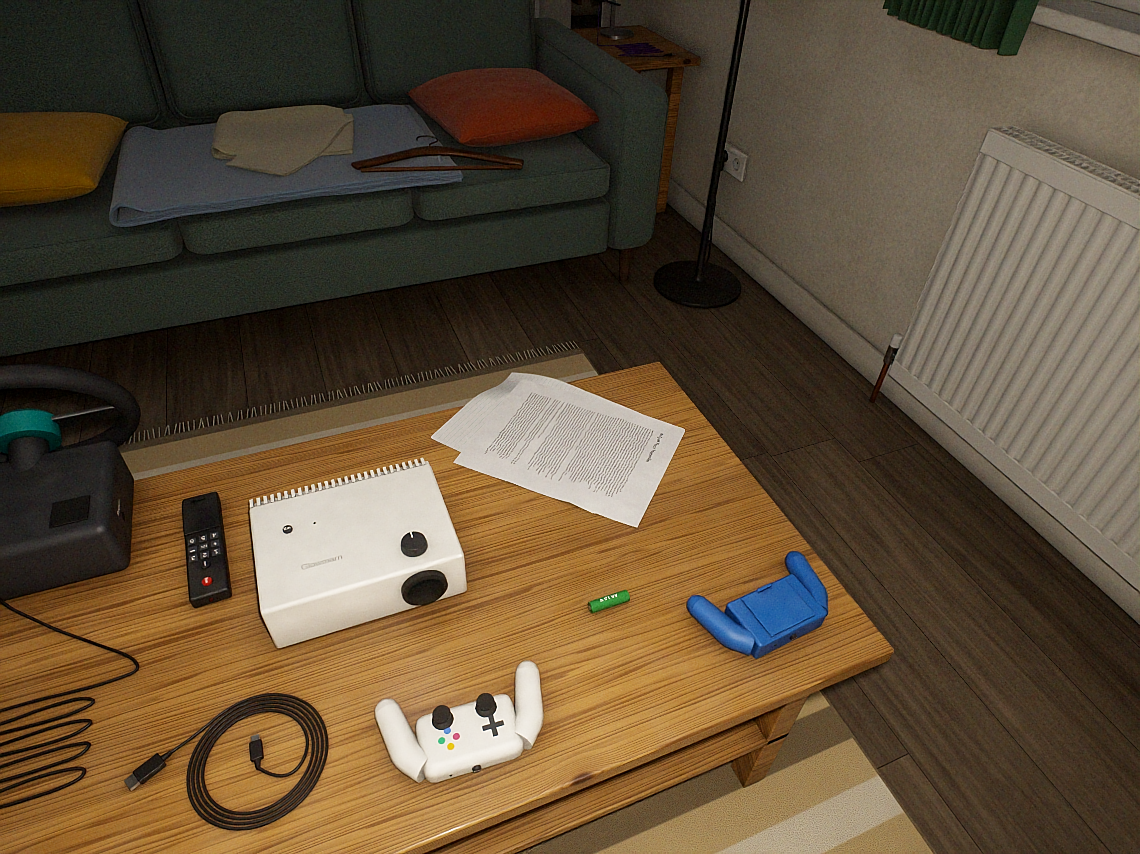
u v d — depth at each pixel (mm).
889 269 1809
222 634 802
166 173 1709
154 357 1915
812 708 1238
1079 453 1345
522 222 1974
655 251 2456
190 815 659
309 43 1998
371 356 1953
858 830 1091
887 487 1654
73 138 1636
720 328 2118
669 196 2718
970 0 1332
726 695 771
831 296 2033
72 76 1825
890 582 1452
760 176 2204
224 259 1735
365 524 832
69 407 1753
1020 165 1319
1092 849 1083
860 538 1536
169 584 848
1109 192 1184
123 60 1861
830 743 1193
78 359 1897
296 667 776
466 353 1979
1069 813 1123
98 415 924
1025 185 1320
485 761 688
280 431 1709
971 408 1554
